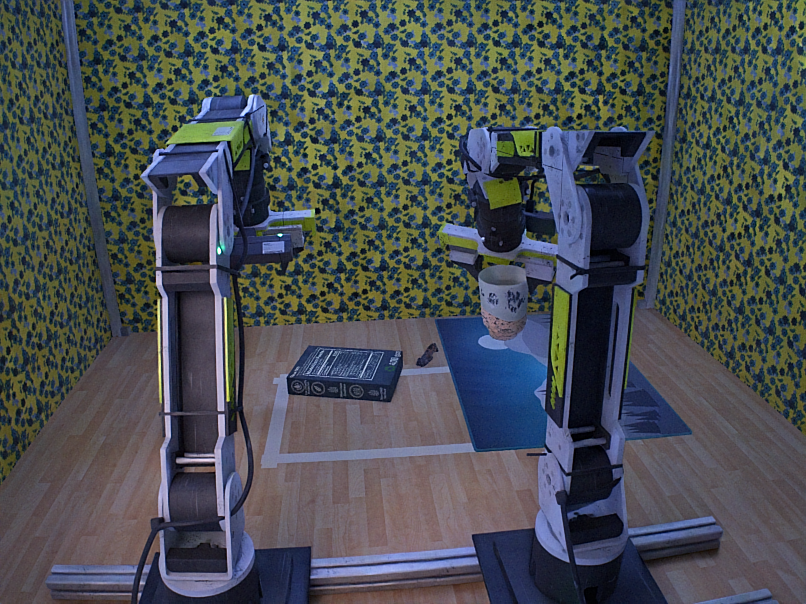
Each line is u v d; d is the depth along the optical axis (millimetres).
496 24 1186
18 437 899
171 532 555
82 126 1162
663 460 880
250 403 1064
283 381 1138
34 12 967
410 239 1339
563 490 558
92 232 1246
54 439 951
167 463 543
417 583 669
